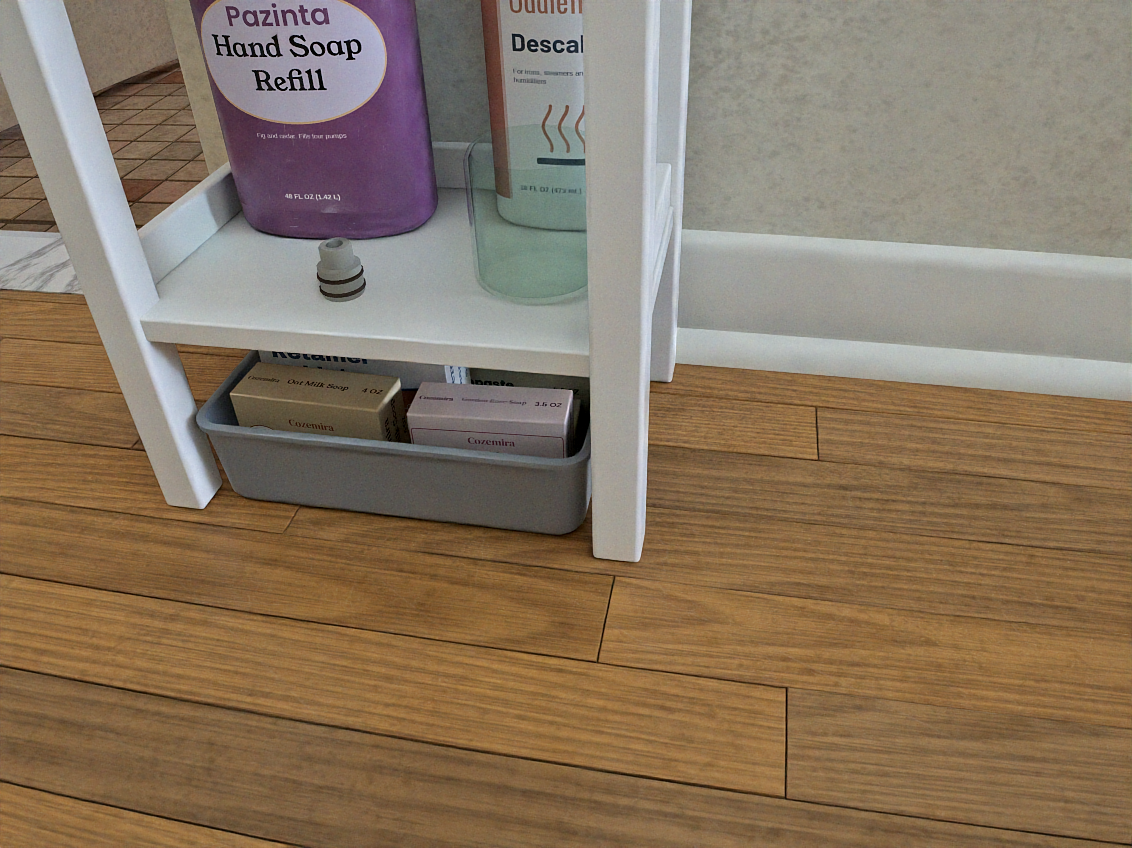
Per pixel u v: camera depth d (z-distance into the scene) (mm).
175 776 385
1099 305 562
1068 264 554
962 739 387
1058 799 362
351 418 494
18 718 410
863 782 373
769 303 609
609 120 336
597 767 384
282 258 496
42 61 367
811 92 533
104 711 413
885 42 507
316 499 514
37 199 928
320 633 448
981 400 587
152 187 937
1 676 430
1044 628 434
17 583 481
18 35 361
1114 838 348
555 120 469
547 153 482
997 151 531
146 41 1254
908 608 448
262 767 388
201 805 374
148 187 937
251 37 443
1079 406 578
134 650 442
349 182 486
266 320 441
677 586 466
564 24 439
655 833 359
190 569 486
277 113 466
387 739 398
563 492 471
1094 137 515
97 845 360
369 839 360
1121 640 426
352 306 449
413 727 403
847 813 362
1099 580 458
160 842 361
